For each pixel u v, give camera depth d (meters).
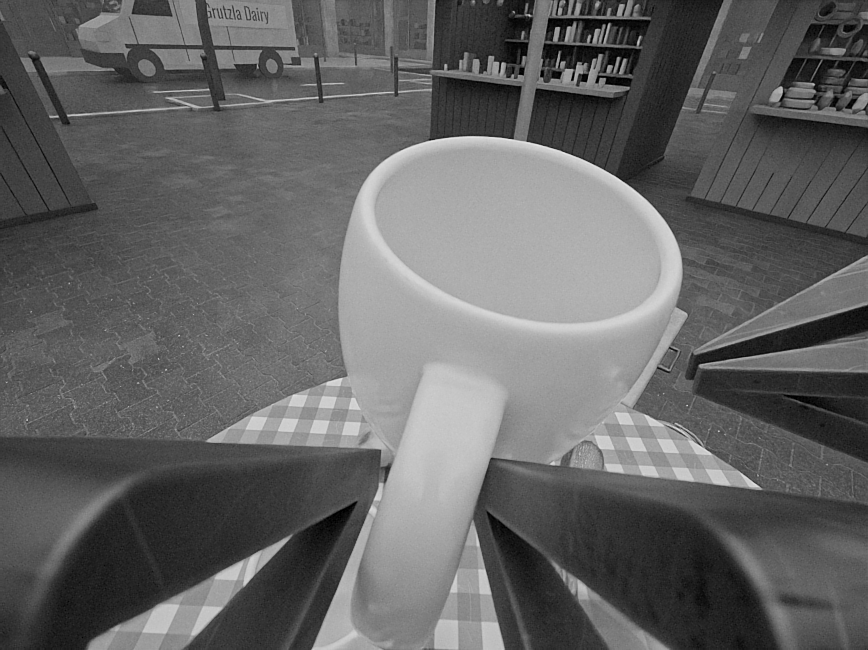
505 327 0.072
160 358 1.967
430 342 0.079
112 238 3.016
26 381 1.806
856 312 0.096
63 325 2.146
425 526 0.063
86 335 2.086
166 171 4.413
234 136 5.933
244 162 4.834
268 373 1.915
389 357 0.088
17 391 1.757
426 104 9.503
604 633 0.283
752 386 0.098
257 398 1.783
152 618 0.279
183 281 2.561
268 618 0.053
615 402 0.095
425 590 0.063
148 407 1.715
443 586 0.063
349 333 0.101
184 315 2.264
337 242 3.127
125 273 2.609
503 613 0.061
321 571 0.061
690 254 3.227
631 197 0.110
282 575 0.060
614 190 0.114
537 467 0.060
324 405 0.444
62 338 2.059
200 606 0.286
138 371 1.888
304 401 0.447
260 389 1.828
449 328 0.075
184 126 6.350
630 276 0.119
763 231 3.712
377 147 5.758
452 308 0.074
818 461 1.637
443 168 0.127
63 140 5.315
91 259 2.741
